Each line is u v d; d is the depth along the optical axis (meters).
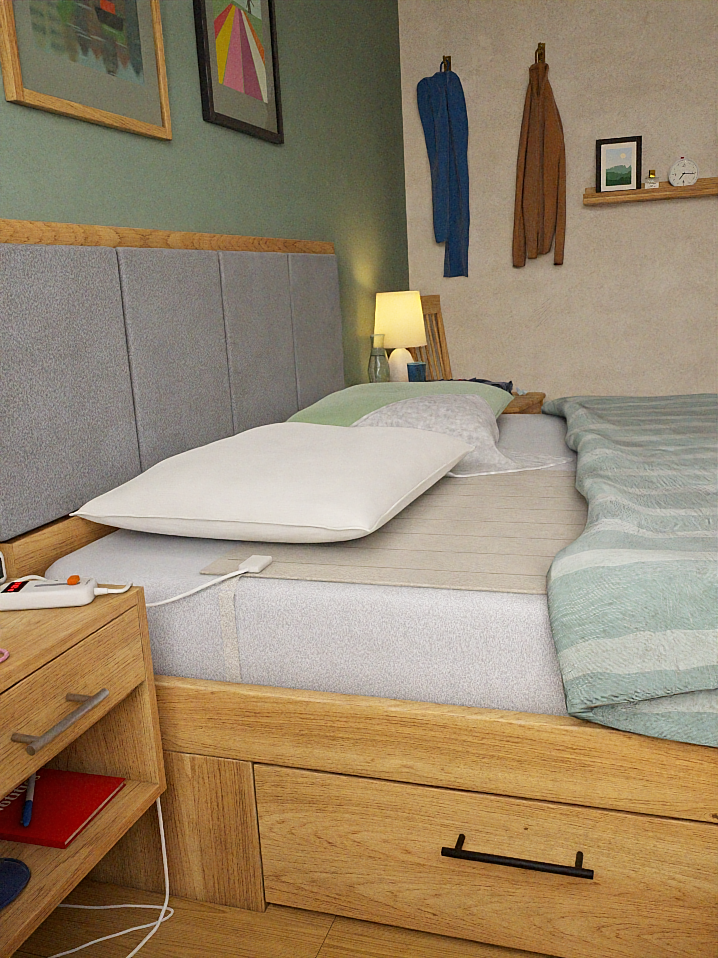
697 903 1.127
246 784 1.308
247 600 1.278
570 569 1.127
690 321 3.503
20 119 1.463
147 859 1.403
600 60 3.390
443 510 1.593
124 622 1.151
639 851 1.136
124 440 1.669
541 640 1.148
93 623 1.086
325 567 1.310
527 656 1.159
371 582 1.241
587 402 2.517
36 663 0.986
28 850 1.108
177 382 1.852
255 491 1.377
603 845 1.150
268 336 2.288
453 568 1.274
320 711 1.238
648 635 1.050
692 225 3.422
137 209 1.799
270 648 1.281
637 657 1.046
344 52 2.972
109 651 1.120
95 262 1.572
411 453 1.575
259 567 1.299
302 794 1.281
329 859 1.292
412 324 3.148
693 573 1.074
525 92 3.500
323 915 1.344
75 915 1.374
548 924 1.202
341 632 1.238
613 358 3.627
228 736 1.298
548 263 3.621
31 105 1.467
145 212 1.828
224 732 1.299
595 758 1.125
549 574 1.158
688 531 1.241
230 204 2.194
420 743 1.200
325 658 1.256
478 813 1.197
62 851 1.102
